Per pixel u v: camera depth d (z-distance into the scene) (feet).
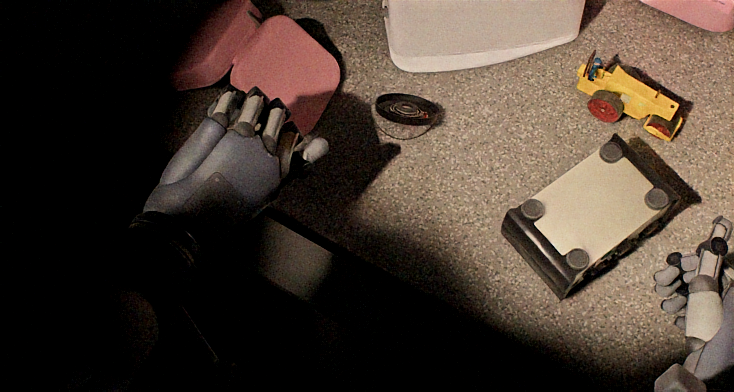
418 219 2.766
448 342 3.932
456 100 2.954
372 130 2.915
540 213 2.565
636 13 3.086
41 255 5.992
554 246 2.538
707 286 2.180
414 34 2.906
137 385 5.565
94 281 1.935
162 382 5.568
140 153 4.426
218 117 2.119
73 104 3.085
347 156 2.875
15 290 5.884
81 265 5.948
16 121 4.435
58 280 5.905
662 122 2.791
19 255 5.998
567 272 2.489
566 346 2.566
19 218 6.124
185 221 2.075
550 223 2.570
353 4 3.149
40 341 1.850
